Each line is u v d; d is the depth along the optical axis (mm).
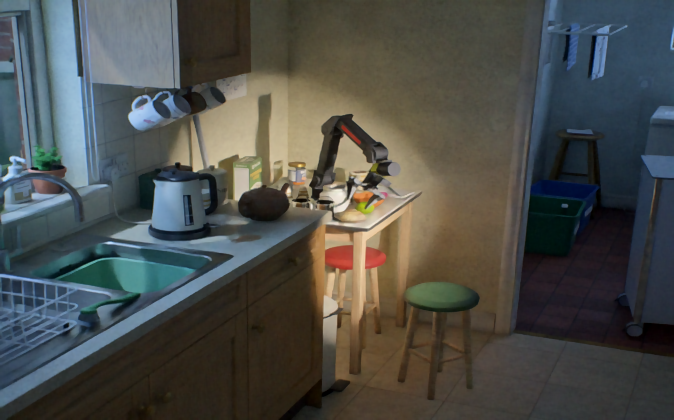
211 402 2627
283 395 3112
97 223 2969
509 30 3681
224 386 2685
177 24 2634
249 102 3808
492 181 3918
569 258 5186
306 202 3550
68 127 2865
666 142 5409
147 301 2315
